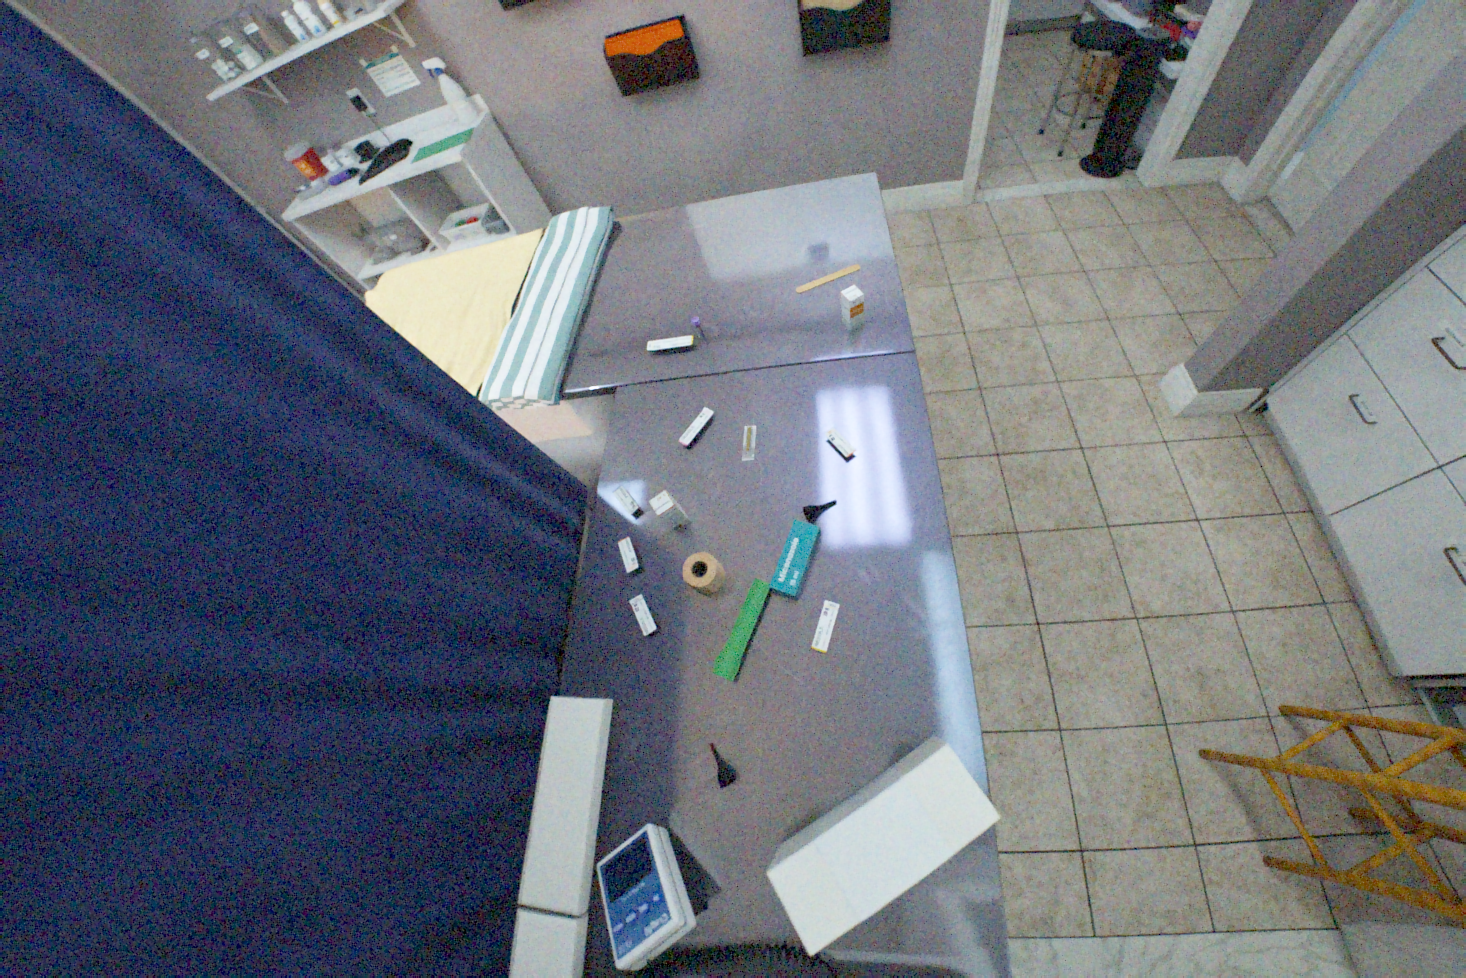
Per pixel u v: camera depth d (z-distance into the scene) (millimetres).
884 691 595
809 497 743
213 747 351
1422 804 975
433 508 624
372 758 498
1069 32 3054
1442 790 625
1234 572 1331
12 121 267
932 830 432
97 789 279
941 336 1966
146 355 331
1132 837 1101
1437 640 952
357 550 517
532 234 1263
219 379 387
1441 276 893
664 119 1991
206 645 358
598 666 683
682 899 483
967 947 456
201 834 335
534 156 2127
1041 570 1463
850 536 700
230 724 370
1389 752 1036
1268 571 1308
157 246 340
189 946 310
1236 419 1544
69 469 287
